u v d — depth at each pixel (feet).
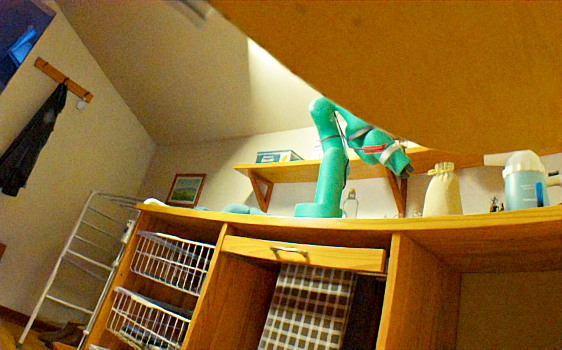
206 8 1.190
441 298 2.376
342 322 2.433
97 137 8.376
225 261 3.389
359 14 0.939
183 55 7.008
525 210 1.636
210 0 1.128
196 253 4.975
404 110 1.160
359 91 1.172
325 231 2.749
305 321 2.659
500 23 0.776
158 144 9.159
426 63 0.970
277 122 6.336
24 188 6.980
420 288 2.205
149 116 8.766
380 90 1.130
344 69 1.119
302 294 2.877
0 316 5.627
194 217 3.920
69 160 7.779
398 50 0.976
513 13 0.741
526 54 0.802
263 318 3.366
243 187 6.137
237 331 3.133
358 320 2.538
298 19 1.035
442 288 2.433
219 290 3.217
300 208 3.356
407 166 3.188
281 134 6.332
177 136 8.452
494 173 3.224
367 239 2.609
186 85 7.369
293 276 3.084
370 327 2.603
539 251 1.864
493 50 0.840
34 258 6.515
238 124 6.979
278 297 3.030
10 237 6.424
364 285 2.746
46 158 7.496
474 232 1.894
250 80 6.272
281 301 2.971
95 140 8.319
